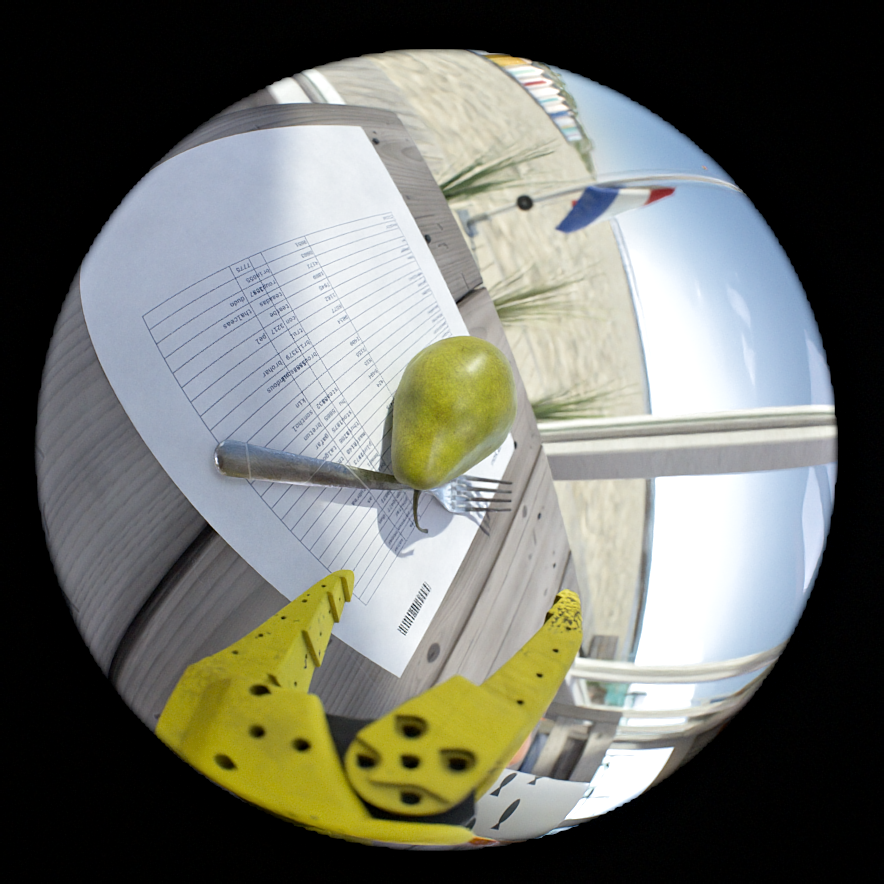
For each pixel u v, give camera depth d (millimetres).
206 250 94
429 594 196
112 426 71
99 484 66
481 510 233
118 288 66
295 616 84
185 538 92
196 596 91
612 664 1151
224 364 106
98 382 65
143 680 60
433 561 200
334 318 149
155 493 84
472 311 256
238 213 102
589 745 556
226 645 96
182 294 89
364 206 163
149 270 75
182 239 84
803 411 269
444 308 224
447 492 198
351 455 156
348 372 156
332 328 148
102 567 62
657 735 2491
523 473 315
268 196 113
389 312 180
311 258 137
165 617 79
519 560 305
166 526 86
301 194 128
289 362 130
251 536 113
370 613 157
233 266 105
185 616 85
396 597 173
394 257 184
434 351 153
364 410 164
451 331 229
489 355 151
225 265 102
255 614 109
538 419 840
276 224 119
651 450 425
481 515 248
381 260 175
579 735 1107
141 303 76
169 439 89
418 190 207
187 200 80
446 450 147
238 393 112
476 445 155
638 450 437
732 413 382
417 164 208
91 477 63
